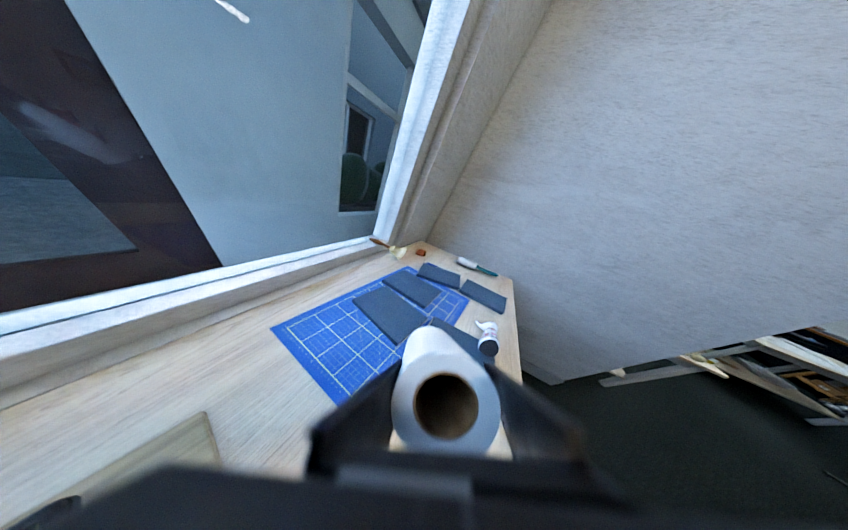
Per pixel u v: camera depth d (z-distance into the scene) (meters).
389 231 0.665
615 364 0.912
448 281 0.606
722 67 0.419
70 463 0.151
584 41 0.486
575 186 0.642
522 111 0.609
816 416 1.765
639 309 0.742
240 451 0.181
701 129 0.472
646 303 0.720
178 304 0.250
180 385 0.211
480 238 0.906
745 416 1.462
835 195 0.434
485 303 0.554
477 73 0.416
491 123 0.662
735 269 0.567
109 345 0.216
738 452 1.135
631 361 0.866
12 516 0.128
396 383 0.071
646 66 0.463
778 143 0.434
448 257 0.862
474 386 0.071
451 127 0.478
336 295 0.417
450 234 0.974
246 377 0.235
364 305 0.391
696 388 1.610
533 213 0.744
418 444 0.062
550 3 0.476
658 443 1.034
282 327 0.308
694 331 0.694
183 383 0.213
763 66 0.398
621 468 0.864
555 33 0.501
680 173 0.523
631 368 1.598
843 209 0.438
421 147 0.470
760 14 0.375
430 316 0.443
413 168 0.504
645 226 0.611
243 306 0.325
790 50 0.378
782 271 0.527
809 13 0.355
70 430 0.164
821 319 0.538
